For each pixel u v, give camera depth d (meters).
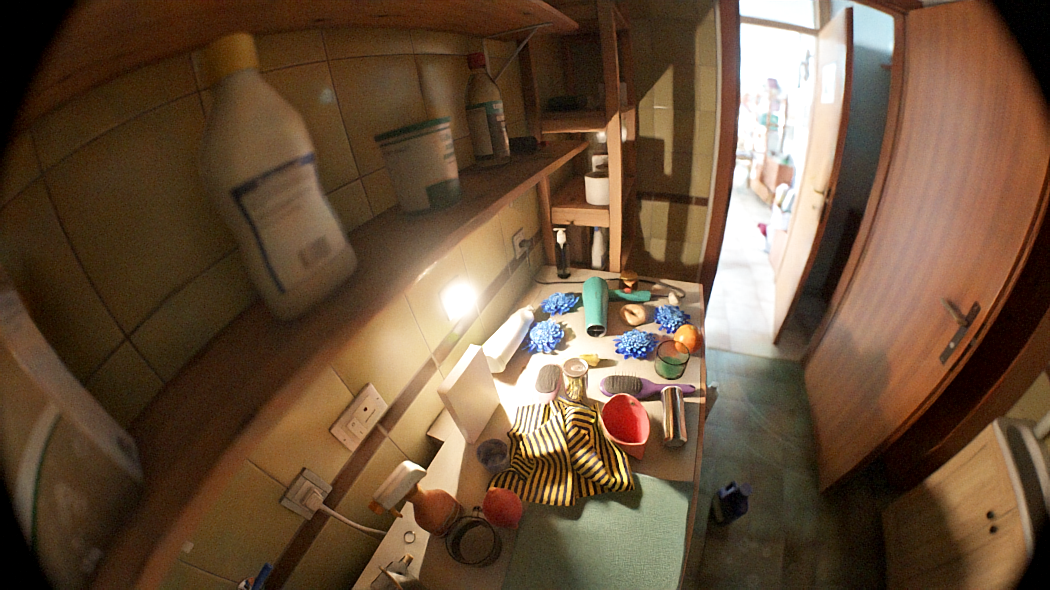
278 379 0.184
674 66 0.958
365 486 0.509
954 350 0.394
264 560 0.285
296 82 0.276
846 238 1.640
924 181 0.514
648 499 0.495
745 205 3.822
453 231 0.346
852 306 1.087
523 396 0.736
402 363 0.589
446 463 0.612
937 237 0.484
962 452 0.376
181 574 0.151
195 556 0.182
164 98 0.131
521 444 0.596
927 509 0.457
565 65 1.080
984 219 0.254
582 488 0.534
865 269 0.983
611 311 0.942
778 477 1.138
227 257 0.261
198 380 0.192
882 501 0.795
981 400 0.365
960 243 0.372
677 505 0.472
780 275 2.117
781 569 0.801
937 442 0.567
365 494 0.508
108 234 0.117
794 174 3.198
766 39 3.059
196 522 0.101
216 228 0.240
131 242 0.145
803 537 0.868
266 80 0.237
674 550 0.408
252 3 0.129
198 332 0.234
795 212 1.880
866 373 0.890
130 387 0.150
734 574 0.861
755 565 0.860
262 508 0.303
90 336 0.106
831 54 0.842
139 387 0.161
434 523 0.433
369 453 0.519
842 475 0.859
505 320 0.974
